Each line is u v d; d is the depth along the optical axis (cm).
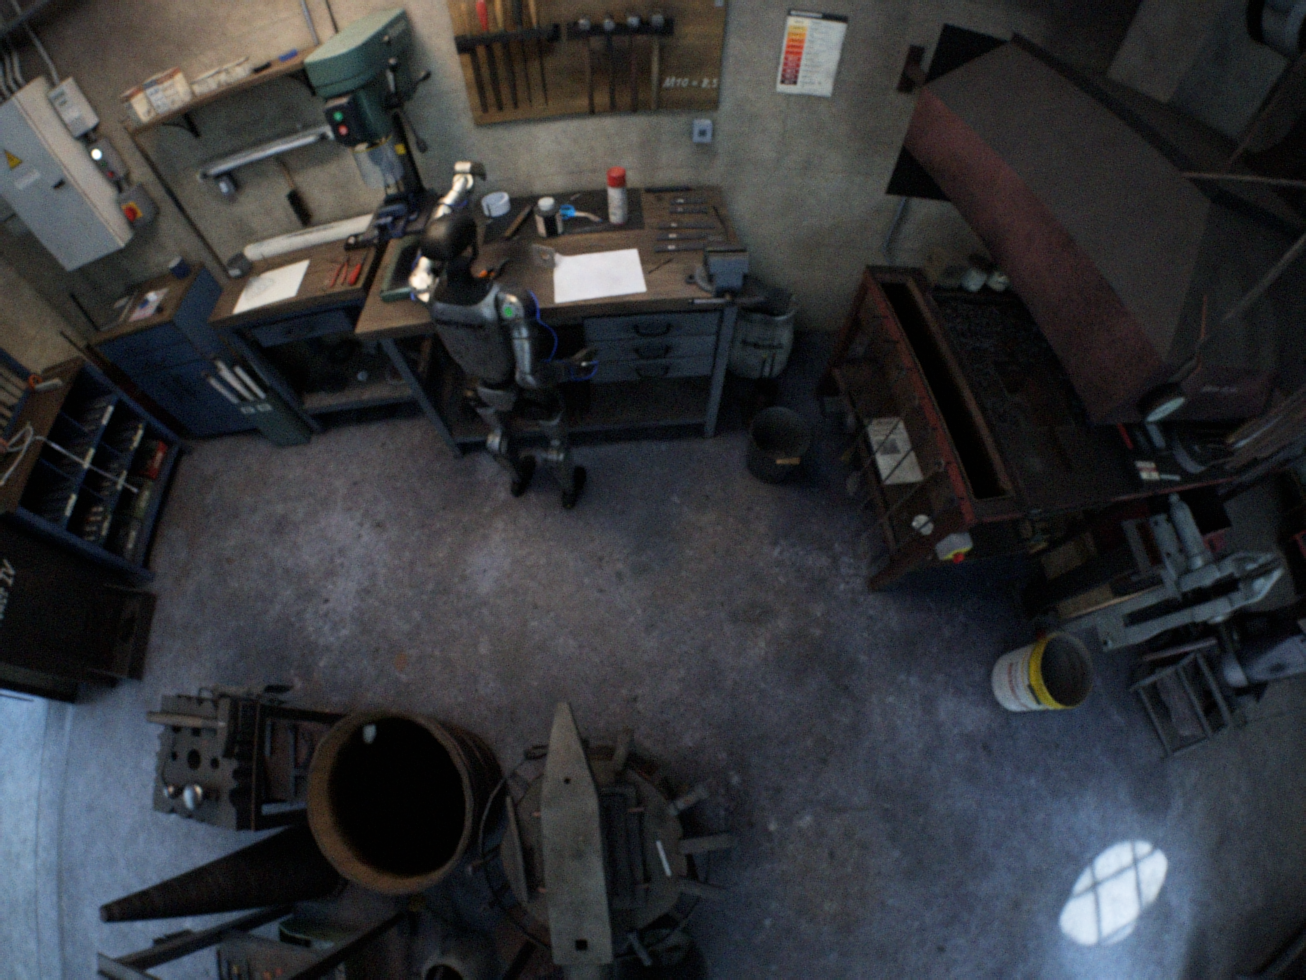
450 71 125.0
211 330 172.3
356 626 180.8
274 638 175.8
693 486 213.4
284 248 160.4
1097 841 136.9
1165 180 63.9
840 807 153.4
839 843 147.2
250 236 159.6
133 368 161.7
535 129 149.1
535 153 157.5
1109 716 161.7
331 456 218.0
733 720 169.2
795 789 157.1
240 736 101.7
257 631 176.5
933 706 169.6
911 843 145.5
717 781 158.9
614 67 131.2
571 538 201.5
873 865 142.6
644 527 204.3
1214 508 141.4
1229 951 96.1
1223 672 134.9
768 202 185.5
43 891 98.4
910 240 204.0
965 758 159.3
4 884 91.5
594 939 77.2
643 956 96.2
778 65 134.3
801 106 148.0
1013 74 92.2
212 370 176.3
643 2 112.9
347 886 132.8
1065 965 113.2
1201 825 130.9
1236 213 58.0
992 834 144.2
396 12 97.3
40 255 124.5
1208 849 124.5
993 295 165.9
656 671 177.5
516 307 109.7
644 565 196.8
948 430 134.3
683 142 159.8
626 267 150.5
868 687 174.1
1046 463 130.3
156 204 131.7
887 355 165.4
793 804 154.6
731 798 156.0
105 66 80.4
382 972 118.3
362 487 210.5
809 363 247.2
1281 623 119.4
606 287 145.9
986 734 163.1
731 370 239.6
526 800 117.4
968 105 99.7
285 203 151.9
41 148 80.2
